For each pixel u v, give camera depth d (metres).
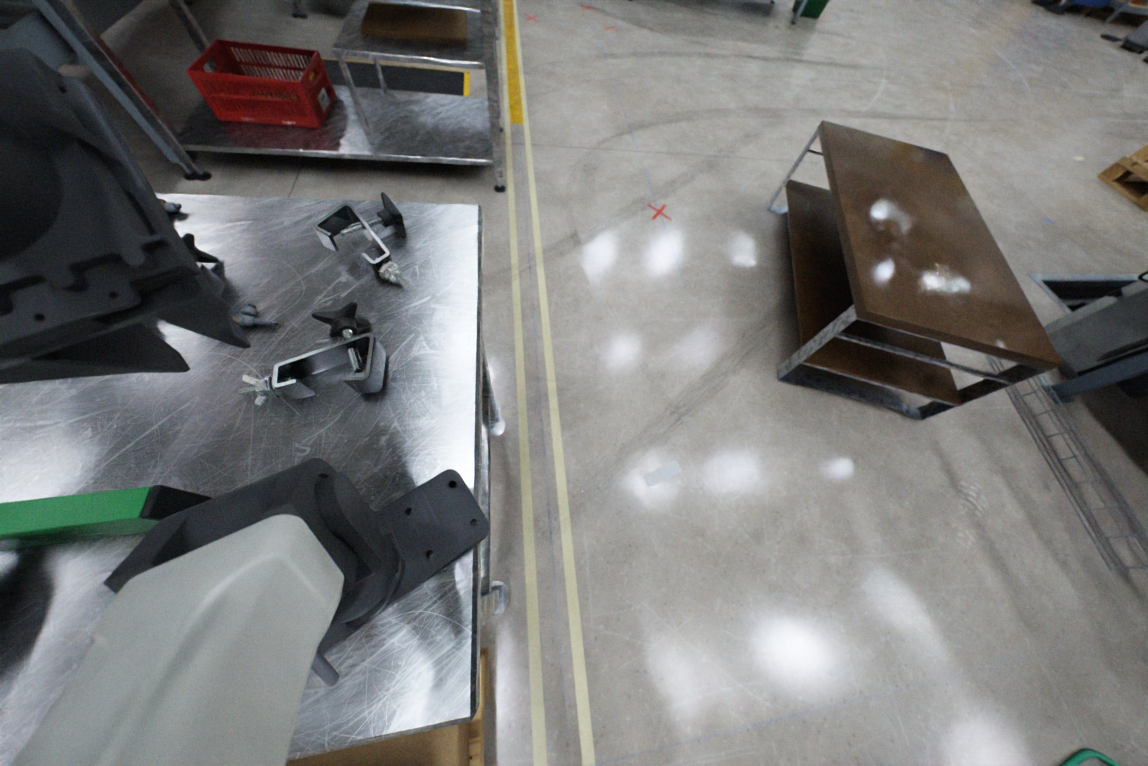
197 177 1.552
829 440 1.327
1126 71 4.627
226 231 0.441
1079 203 2.568
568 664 0.905
